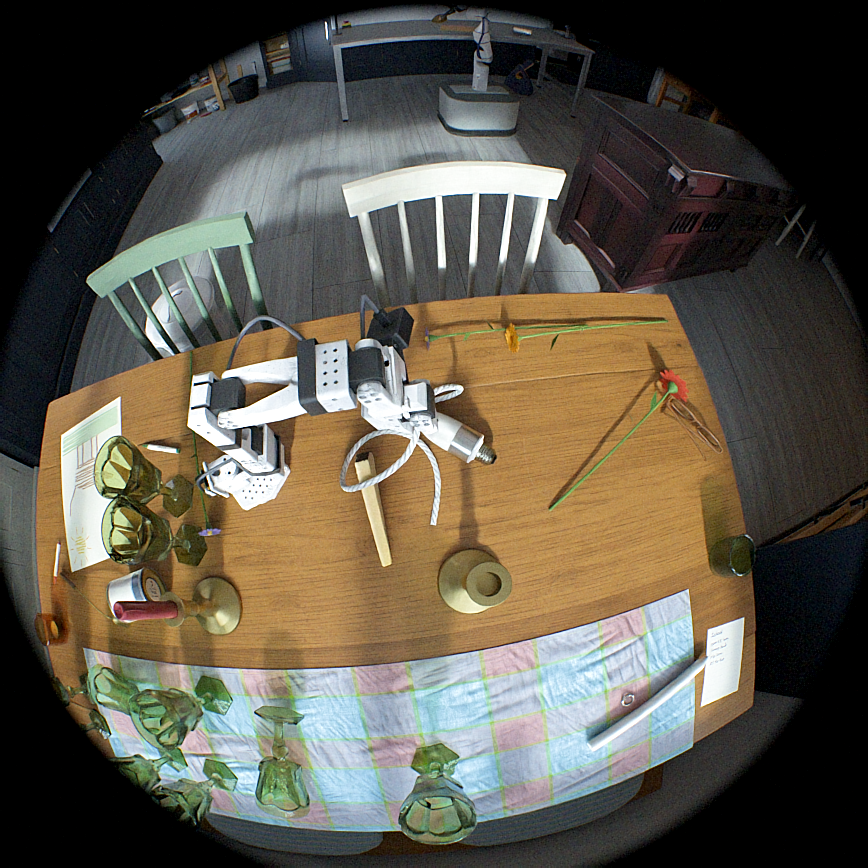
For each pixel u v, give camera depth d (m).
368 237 0.702
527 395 0.616
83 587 0.502
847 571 0.612
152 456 0.578
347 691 0.486
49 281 1.153
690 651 0.498
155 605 0.350
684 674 0.473
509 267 1.612
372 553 0.546
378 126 2.008
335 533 0.553
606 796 0.629
